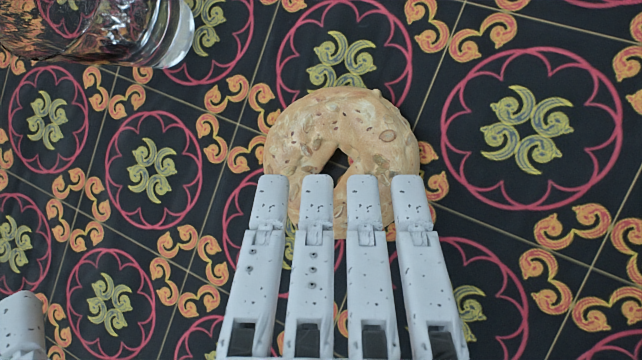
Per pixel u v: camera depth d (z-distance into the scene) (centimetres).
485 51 22.3
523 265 21.9
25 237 34.0
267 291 13.4
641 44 20.0
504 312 22.2
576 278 21.1
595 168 20.7
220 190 27.9
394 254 24.1
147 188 29.8
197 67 28.2
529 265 21.8
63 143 32.4
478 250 22.6
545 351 21.6
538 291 21.7
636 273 20.3
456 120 22.8
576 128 21.0
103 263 31.3
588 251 20.9
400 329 24.1
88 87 31.4
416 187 17.1
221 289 28.0
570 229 21.1
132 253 30.4
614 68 20.4
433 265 14.0
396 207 16.6
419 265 14.0
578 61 20.9
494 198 22.3
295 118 22.6
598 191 20.7
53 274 33.0
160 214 29.5
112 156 30.8
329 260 14.4
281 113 23.7
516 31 21.7
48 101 32.8
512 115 21.9
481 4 22.3
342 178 22.9
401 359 24.1
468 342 22.9
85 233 31.9
